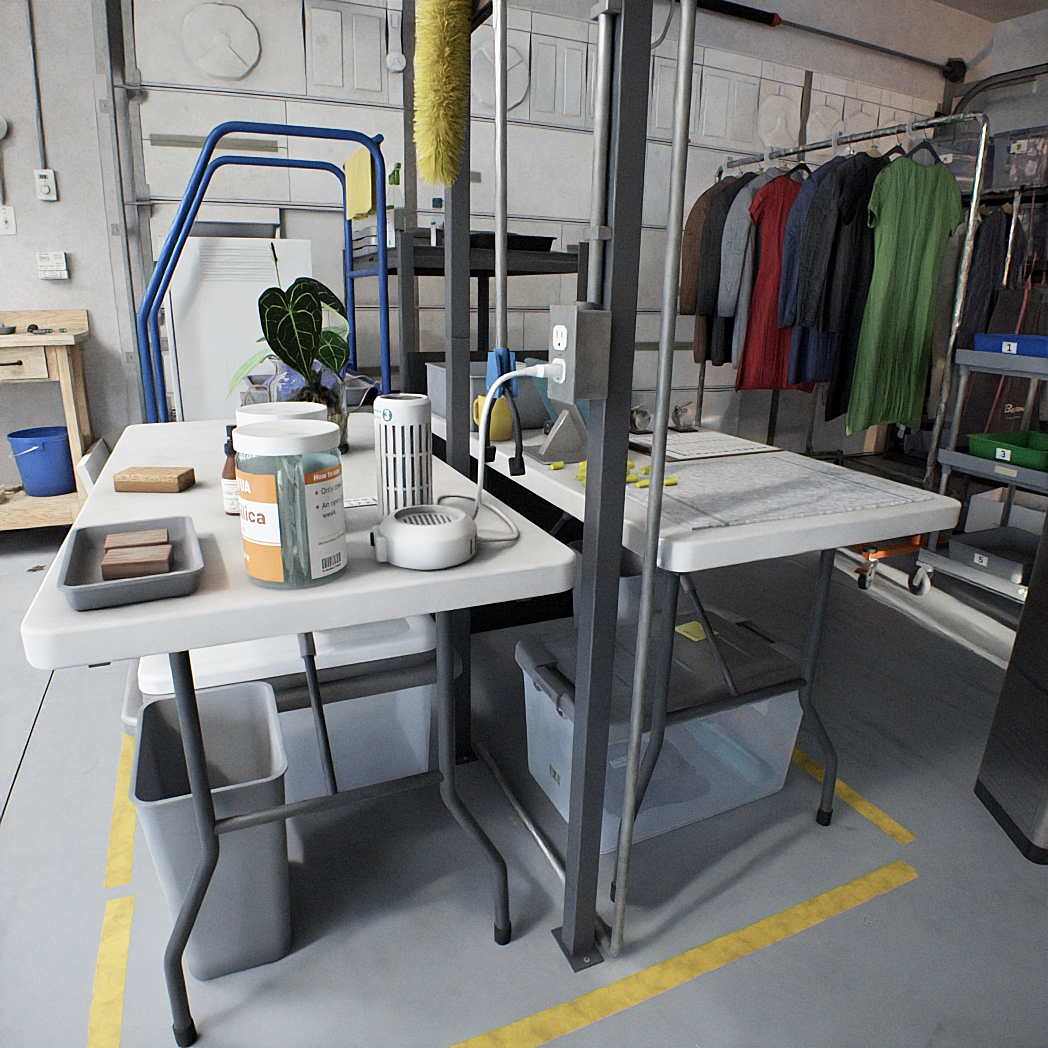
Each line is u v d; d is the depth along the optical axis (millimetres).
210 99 2935
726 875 1339
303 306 1254
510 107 3432
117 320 3075
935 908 1253
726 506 1094
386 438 932
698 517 1035
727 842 1424
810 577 2839
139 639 690
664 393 863
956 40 4497
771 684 1401
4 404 2990
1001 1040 1002
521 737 1768
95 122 2830
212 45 2859
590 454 923
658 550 963
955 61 4392
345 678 1387
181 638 706
